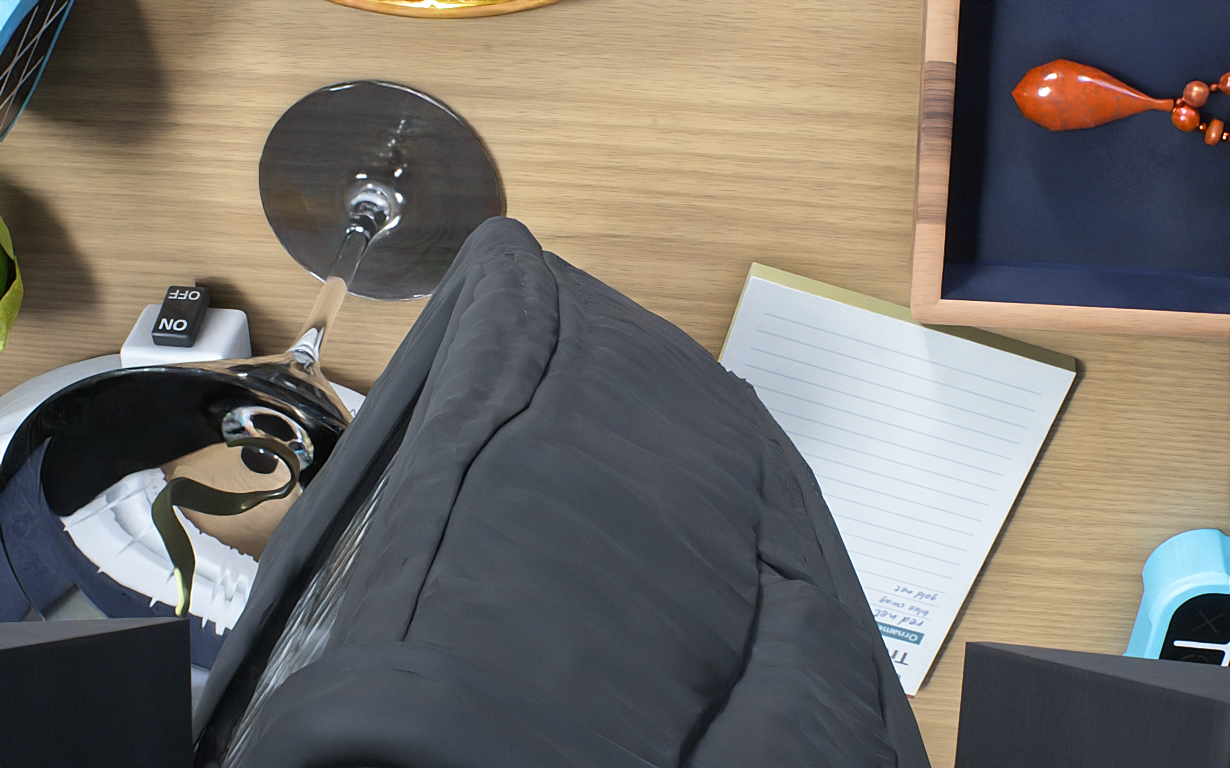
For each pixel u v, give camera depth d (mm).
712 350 545
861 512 563
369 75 508
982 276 505
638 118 504
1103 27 464
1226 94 460
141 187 540
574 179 518
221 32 506
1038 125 474
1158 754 77
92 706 90
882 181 505
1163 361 525
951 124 465
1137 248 500
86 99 524
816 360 533
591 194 520
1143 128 479
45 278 564
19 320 576
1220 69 465
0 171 543
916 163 494
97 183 541
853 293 525
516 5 477
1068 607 584
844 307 521
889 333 524
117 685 94
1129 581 575
